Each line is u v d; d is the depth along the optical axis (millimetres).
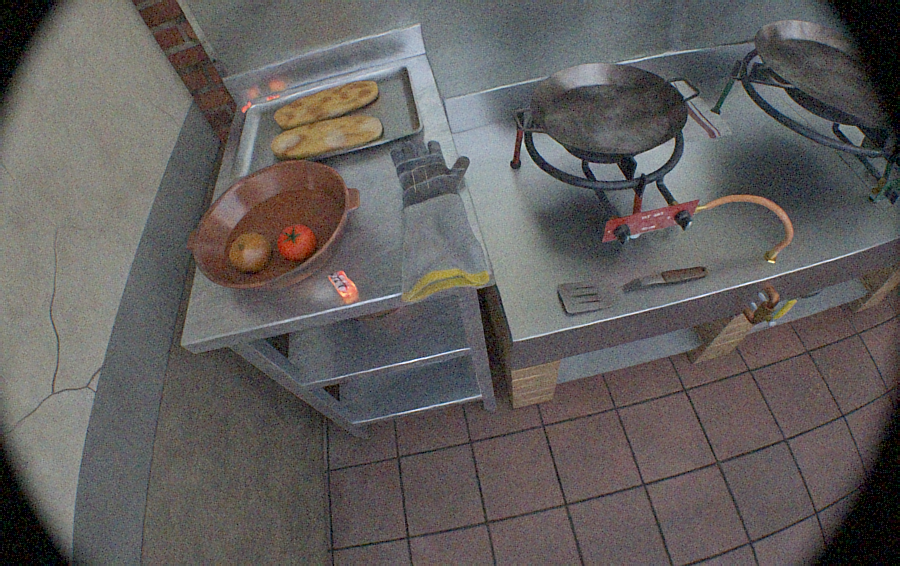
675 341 1314
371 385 1324
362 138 877
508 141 1252
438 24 1045
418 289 619
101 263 659
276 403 1176
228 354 996
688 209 857
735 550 1053
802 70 973
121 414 627
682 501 1159
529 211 1082
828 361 1293
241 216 818
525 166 1179
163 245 841
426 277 616
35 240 530
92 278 632
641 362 1312
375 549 1224
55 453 483
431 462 1350
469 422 1405
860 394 1203
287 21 970
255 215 815
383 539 1238
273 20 961
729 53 1212
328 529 1275
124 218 737
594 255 974
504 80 1209
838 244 877
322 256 684
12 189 496
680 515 1139
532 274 971
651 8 1082
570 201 1079
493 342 1557
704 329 1263
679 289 888
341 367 980
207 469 806
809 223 923
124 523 564
